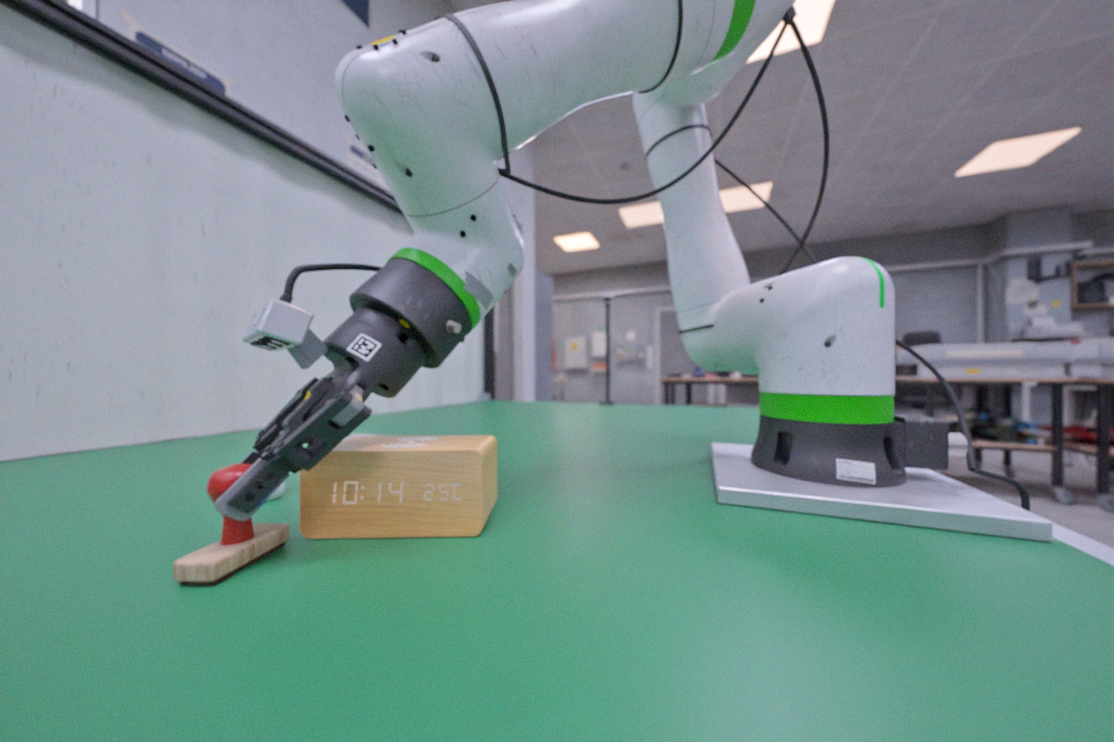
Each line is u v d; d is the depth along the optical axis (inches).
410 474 11.48
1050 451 88.75
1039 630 7.35
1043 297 182.29
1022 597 8.43
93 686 6.07
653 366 270.18
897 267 212.38
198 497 15.32
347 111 10.75
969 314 203.93
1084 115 116.40
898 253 215.68
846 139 128.16
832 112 114.83
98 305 25.24
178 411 29.40
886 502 12.70
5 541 11.32
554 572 9.51
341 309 42.39
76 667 6.46
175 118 29.10
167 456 22.91
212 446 26.04
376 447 11.96
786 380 16.15
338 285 42.00
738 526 12.35
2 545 11.06
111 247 25.75
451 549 10.76
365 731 5.30
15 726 5.38
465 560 10.13
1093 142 129.94
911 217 192.60
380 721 5.45
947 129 122.90
